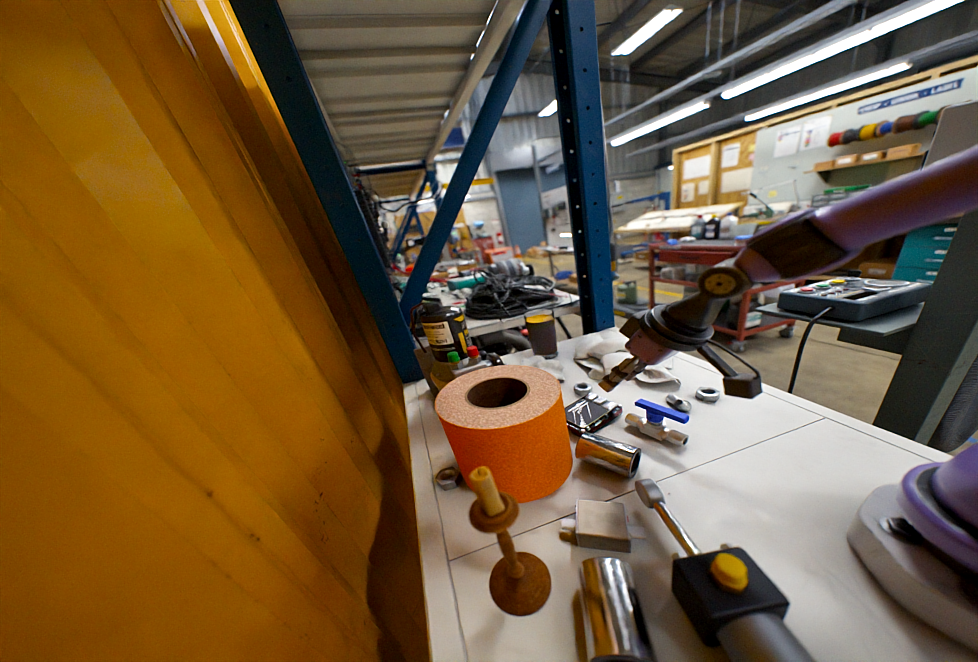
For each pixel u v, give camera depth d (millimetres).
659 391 573
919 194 178
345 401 707
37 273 172
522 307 972
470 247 6605
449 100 1412
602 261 813
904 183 184
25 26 244
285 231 624
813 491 350
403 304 716
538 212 9641
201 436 240
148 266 300
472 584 312
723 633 225
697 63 8801
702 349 319
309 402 457
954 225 2094
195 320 332
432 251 692
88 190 267
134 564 176
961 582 226
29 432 148
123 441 184
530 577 300
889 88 2670
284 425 415
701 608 230
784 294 783
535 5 584
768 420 463
